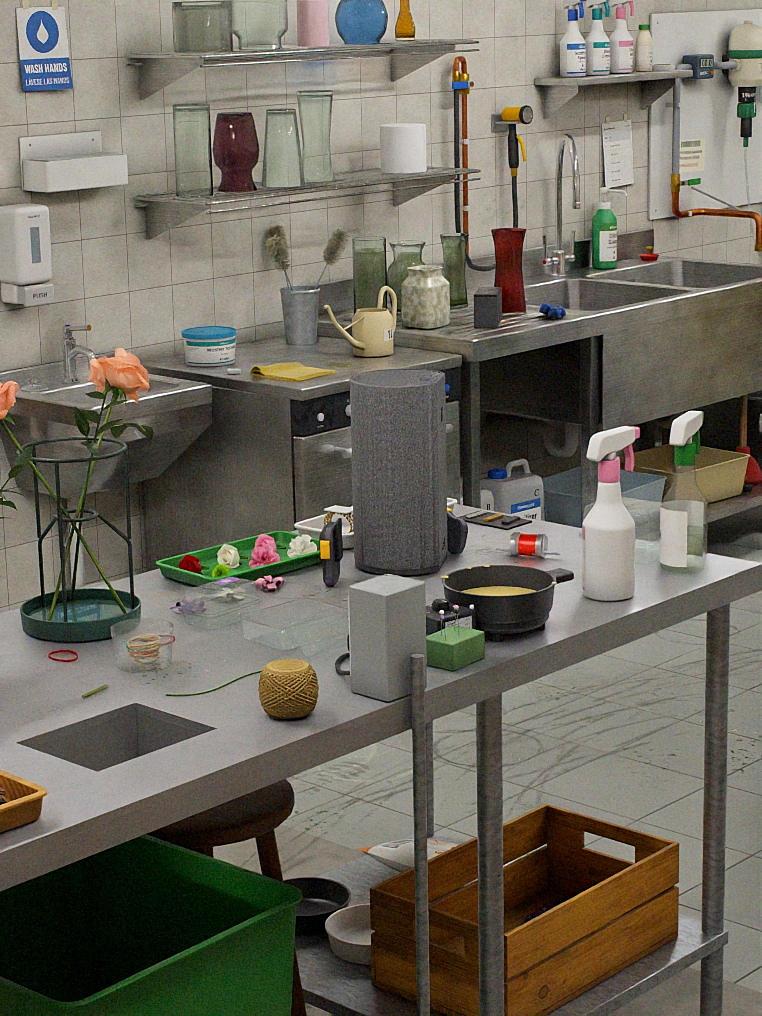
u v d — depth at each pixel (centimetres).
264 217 589.6
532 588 317.5
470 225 654.5
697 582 335.1
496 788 306.7
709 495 671.8
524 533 366.7
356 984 343.3
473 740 526.9
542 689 563.4
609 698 555.3
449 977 330.5
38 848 240.1
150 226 557.2
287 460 530.3
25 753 266.5
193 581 337.9
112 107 544.4
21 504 541.8
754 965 404.5
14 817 241.8
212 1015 276.4
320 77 597.6
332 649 305.3
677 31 716.4
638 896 346.6
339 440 535.6
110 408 320.0
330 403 530.9
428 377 341.6
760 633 607.2
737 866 449.5
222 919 297.6
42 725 276.4
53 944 313.9
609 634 316.2
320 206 605.2
